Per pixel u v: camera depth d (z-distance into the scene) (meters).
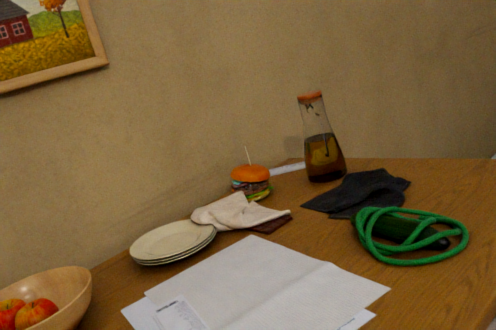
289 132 1.550
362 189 1.052
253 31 1.427
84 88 1.074
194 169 1.290
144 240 1.047
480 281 0.628
